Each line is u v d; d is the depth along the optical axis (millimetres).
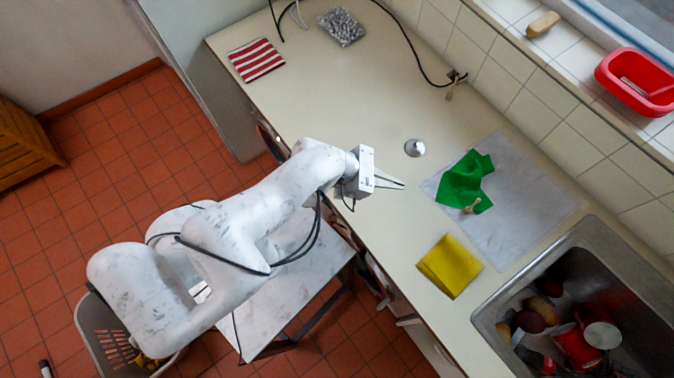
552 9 1002
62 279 1887
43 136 2078
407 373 1718
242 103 1707
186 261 596
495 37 1037
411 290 980
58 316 1821
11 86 1983
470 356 920
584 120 957
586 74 921
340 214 1066
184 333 466
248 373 1720
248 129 1892
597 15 229
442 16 1161
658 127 862
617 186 993
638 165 910
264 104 1205
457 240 1016
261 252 846
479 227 1044
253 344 960
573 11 961
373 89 1227
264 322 980
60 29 1909
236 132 1849
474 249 1022
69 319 1815
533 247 1022
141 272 470
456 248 996
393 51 1288
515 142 1149
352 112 1193
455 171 1082
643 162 895
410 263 1007
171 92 2321
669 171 862
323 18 1320
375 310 1824
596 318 1034
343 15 1316
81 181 2091
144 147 2173
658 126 863
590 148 991
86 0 1878
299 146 742
